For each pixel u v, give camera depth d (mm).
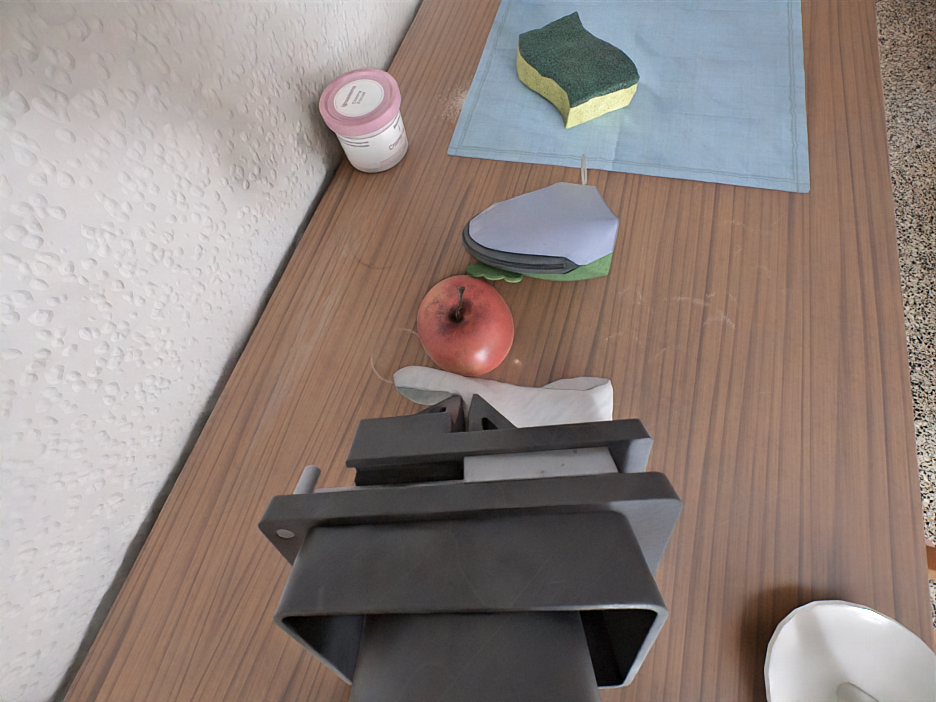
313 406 247
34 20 137
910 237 1036
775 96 290
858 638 168
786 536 189
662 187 274
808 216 251
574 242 185
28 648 191
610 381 217
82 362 181
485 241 209
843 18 311
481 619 66
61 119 151
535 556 71
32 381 164
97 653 211
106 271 181
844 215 248
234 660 201
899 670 163
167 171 197
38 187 150
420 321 208
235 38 215
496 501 79
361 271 282
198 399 256
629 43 332
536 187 289
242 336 281
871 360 214
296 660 197
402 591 70
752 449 205
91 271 175
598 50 295
